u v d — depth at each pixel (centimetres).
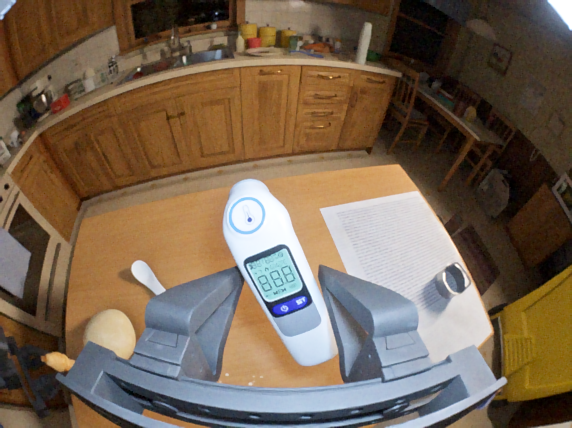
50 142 88.0
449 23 136.7
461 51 162.4
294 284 11.6
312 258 38.8
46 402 31.8
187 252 37.6
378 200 48.2
